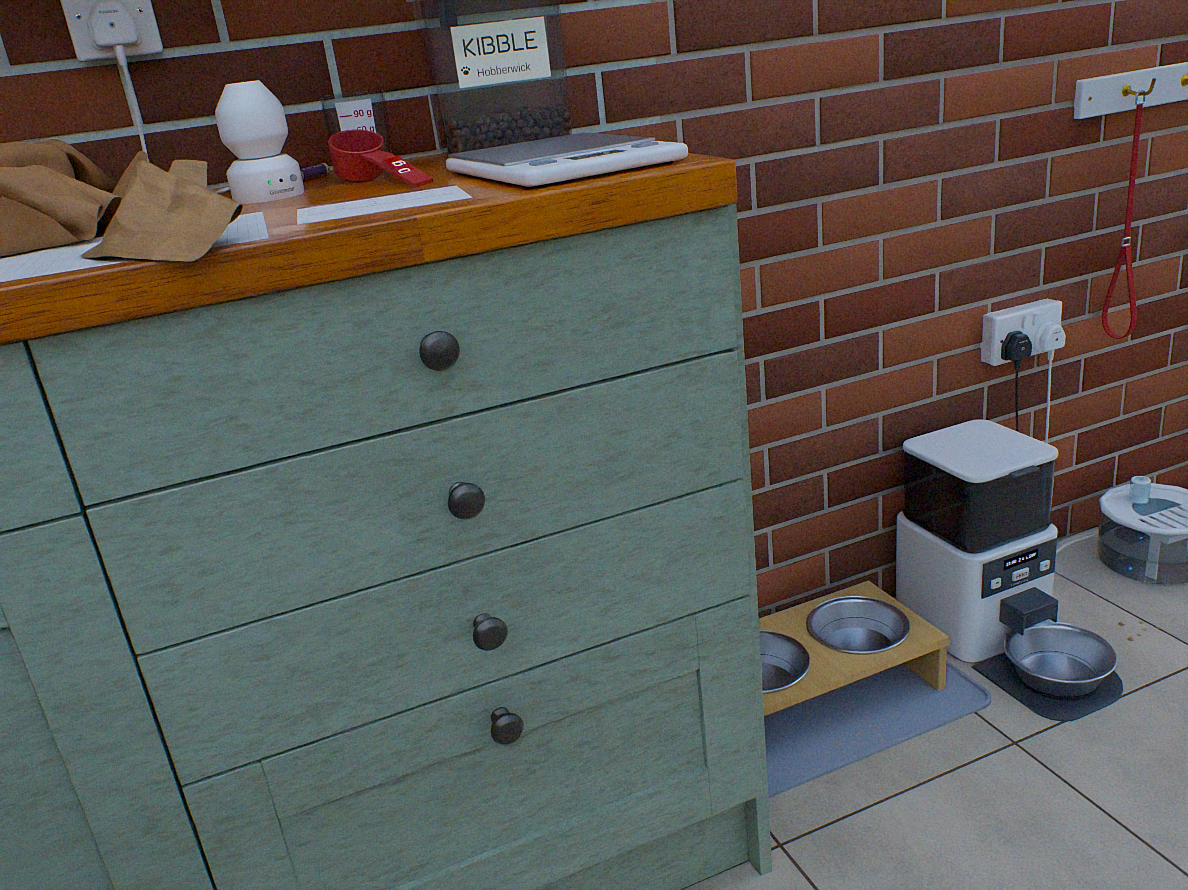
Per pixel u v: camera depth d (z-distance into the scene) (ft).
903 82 4.838
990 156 5.168
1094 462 6.274
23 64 3.443
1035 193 5.362
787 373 5.107
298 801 3.104
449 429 2.899
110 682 2.749
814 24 4.556
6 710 2.689
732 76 4.464
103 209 2.884
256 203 3.222
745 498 3.488
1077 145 5.375
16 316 2.330
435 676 3.151
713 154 4.551
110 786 2.846
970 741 4.762
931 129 4.990
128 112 3.600
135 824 2.914
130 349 2.494
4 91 3.433
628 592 3.340
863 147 4.849
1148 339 6.103
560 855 3.602
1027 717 4.872
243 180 3.207
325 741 3.073
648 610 3.398
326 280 2.580
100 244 2.487
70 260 2.551
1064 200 5.466
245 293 2.511
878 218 5.018
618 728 3.549
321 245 2.546
